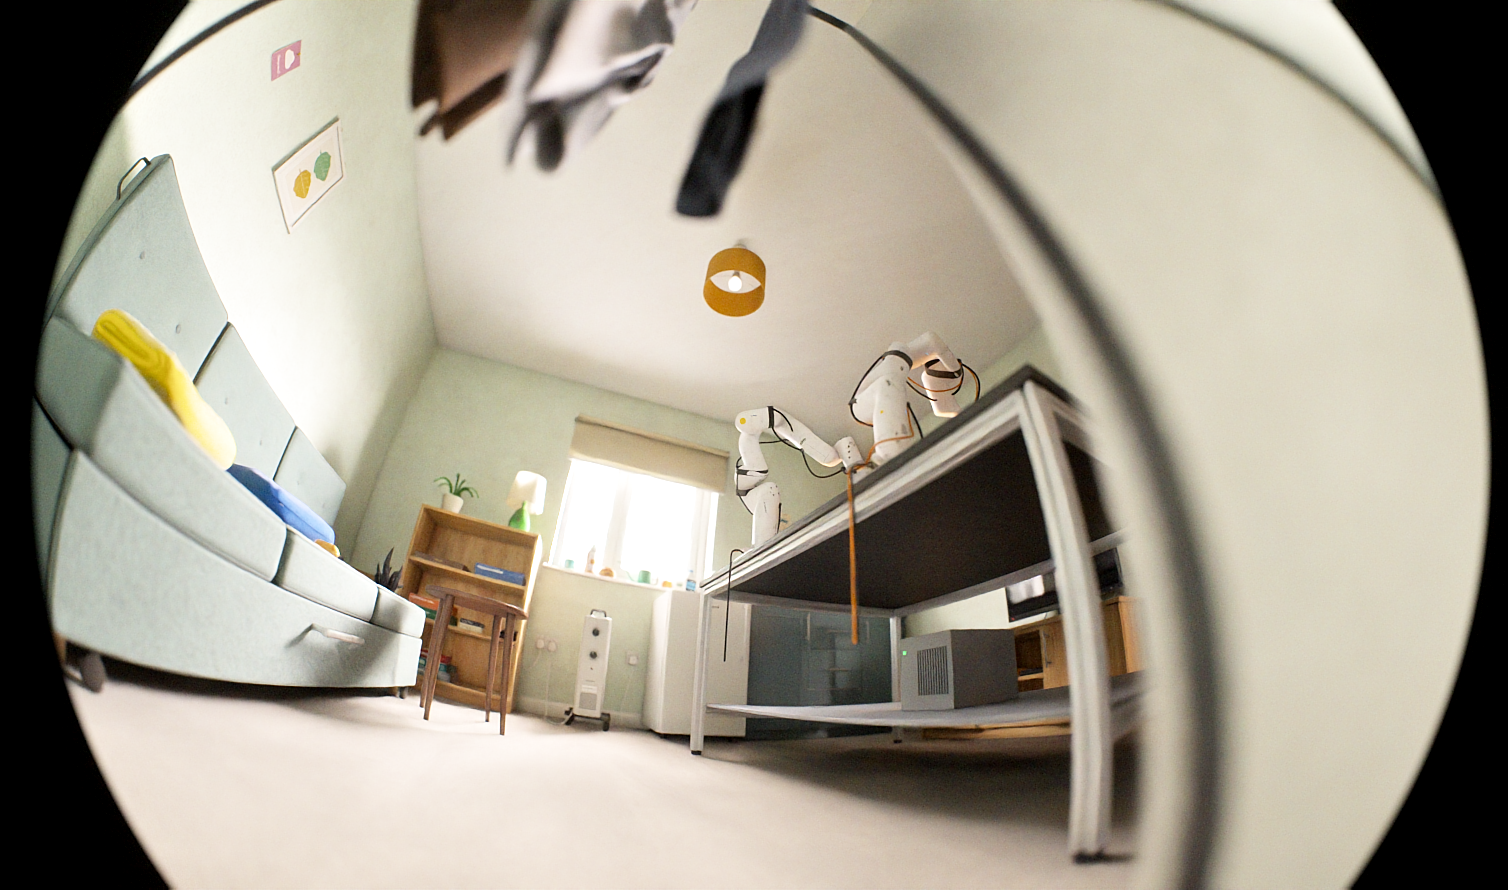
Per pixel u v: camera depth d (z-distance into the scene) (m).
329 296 1.324
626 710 2.429
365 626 0.971
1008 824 0.555
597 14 0.235
